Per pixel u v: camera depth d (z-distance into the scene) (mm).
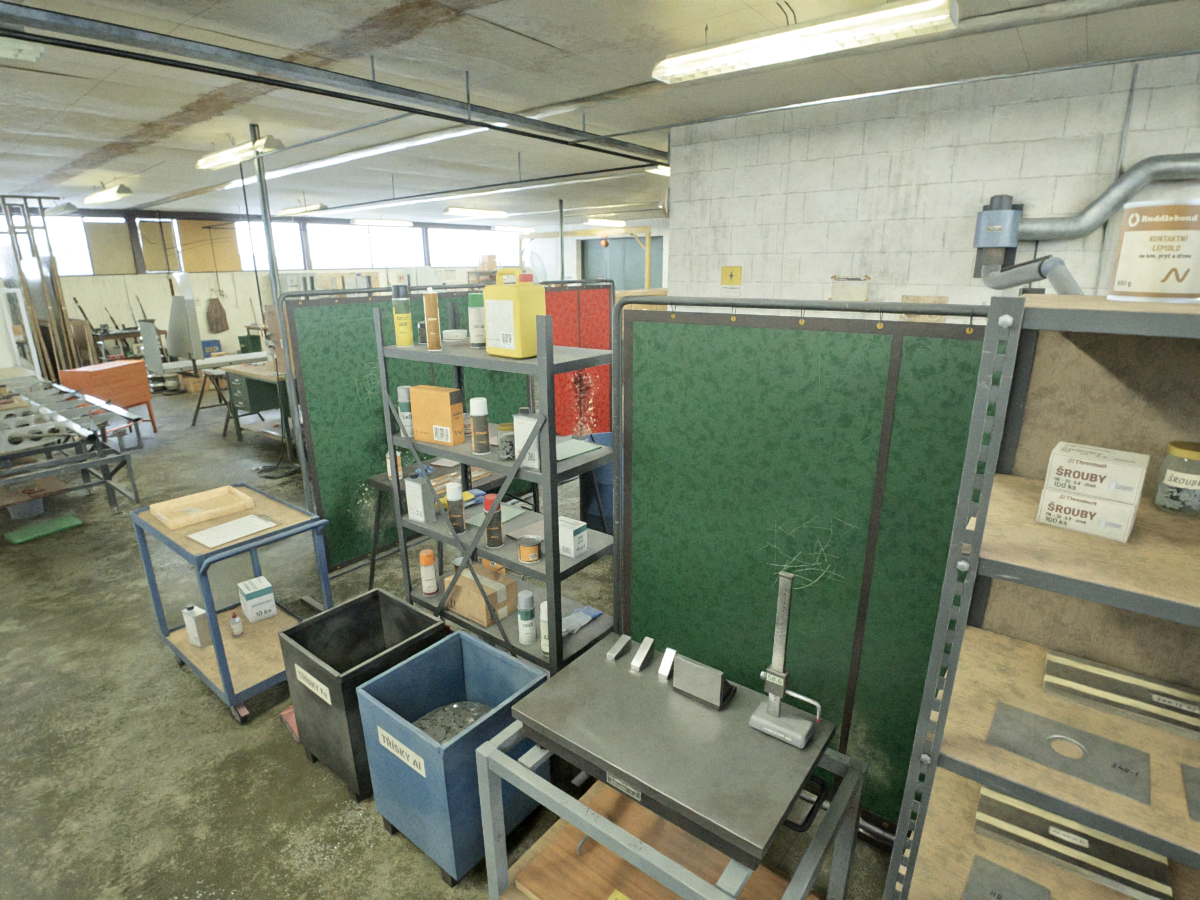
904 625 1676
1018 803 1184
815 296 5404
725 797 1194
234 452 6795
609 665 1605
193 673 3021
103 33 2722
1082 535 858
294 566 4137
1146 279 808
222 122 5298
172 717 2713
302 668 2271
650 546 2164
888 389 1559
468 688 2406
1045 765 864
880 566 1679
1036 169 4241
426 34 3462
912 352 1505
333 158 7198
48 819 2175
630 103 5052
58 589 3834
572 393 4922
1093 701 973
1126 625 1058
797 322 1661
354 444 3493
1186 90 3670
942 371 1473
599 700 1474
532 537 2253
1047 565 774
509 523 2563
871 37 2907
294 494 5483
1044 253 4330
